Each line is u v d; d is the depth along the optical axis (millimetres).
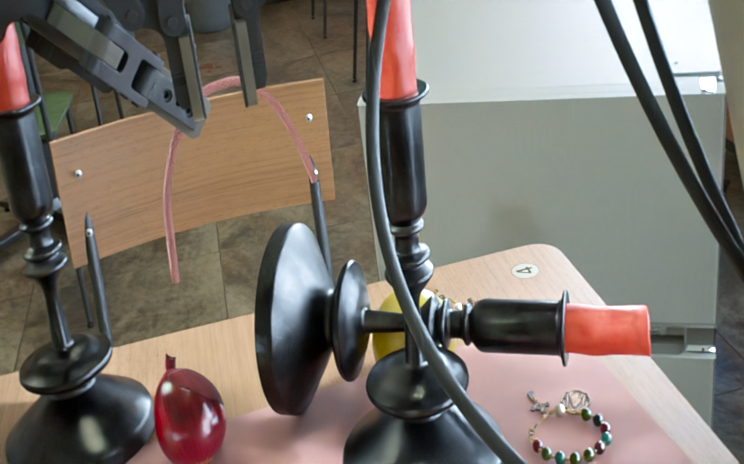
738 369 2258
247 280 2931
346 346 791
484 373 866
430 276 707
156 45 5401
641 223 1588
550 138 1564
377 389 733
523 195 1618
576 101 1527
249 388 899
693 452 750
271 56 4931
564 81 1594
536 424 791
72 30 513
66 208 1370
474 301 974
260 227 3235
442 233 1686
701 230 1568
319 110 1442
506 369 867
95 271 1404
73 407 822
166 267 3072
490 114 1572
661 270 1615
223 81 610
